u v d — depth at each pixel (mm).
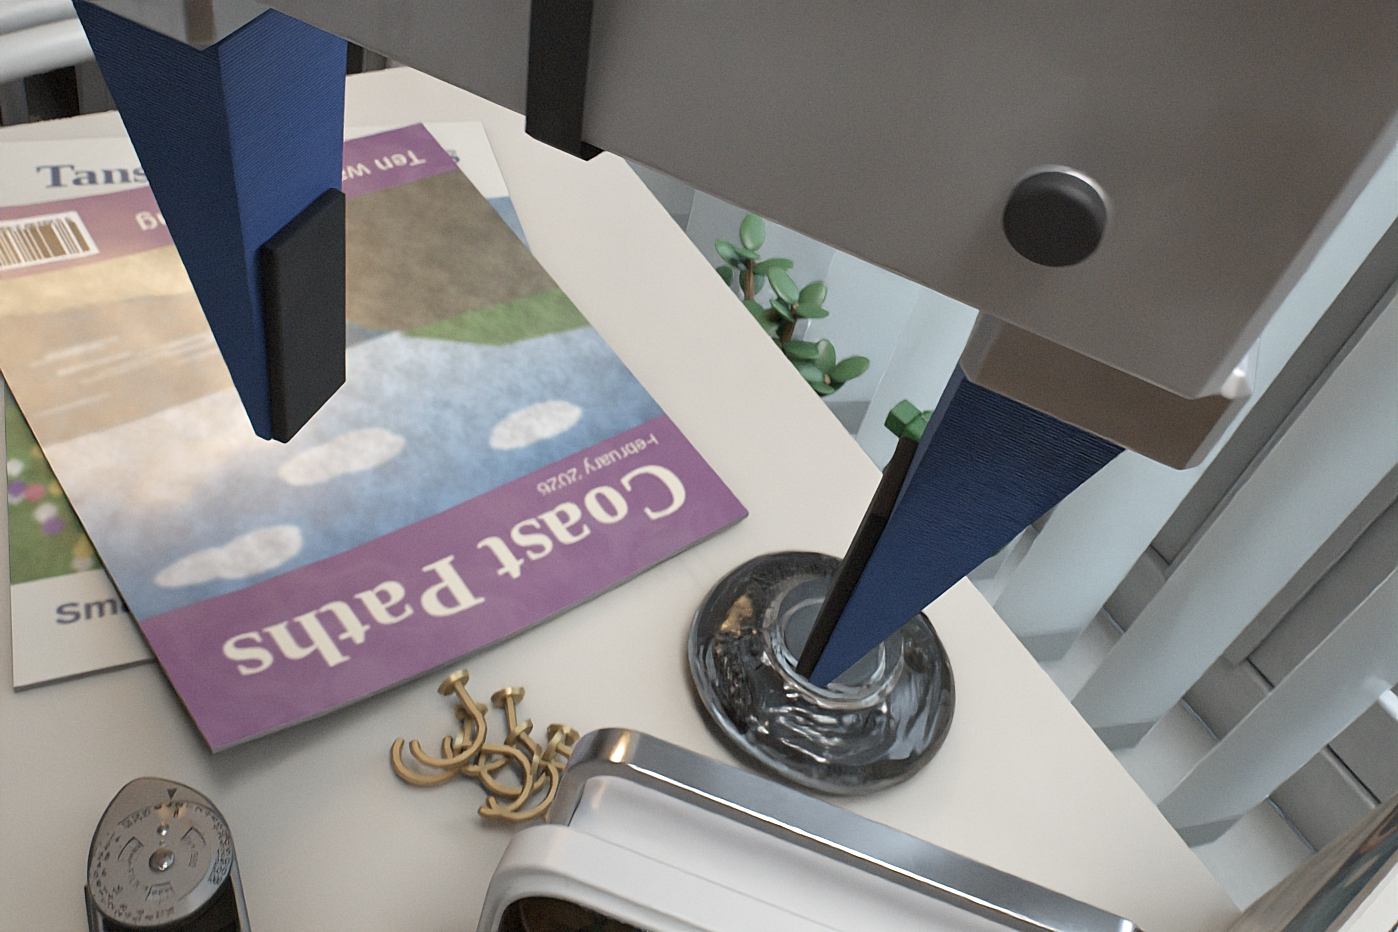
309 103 127
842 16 72
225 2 106
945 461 114
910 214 80
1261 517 675
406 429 505
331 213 137
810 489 546
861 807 450
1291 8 64
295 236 132
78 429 466
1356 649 651
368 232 573
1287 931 318
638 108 81
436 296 557
